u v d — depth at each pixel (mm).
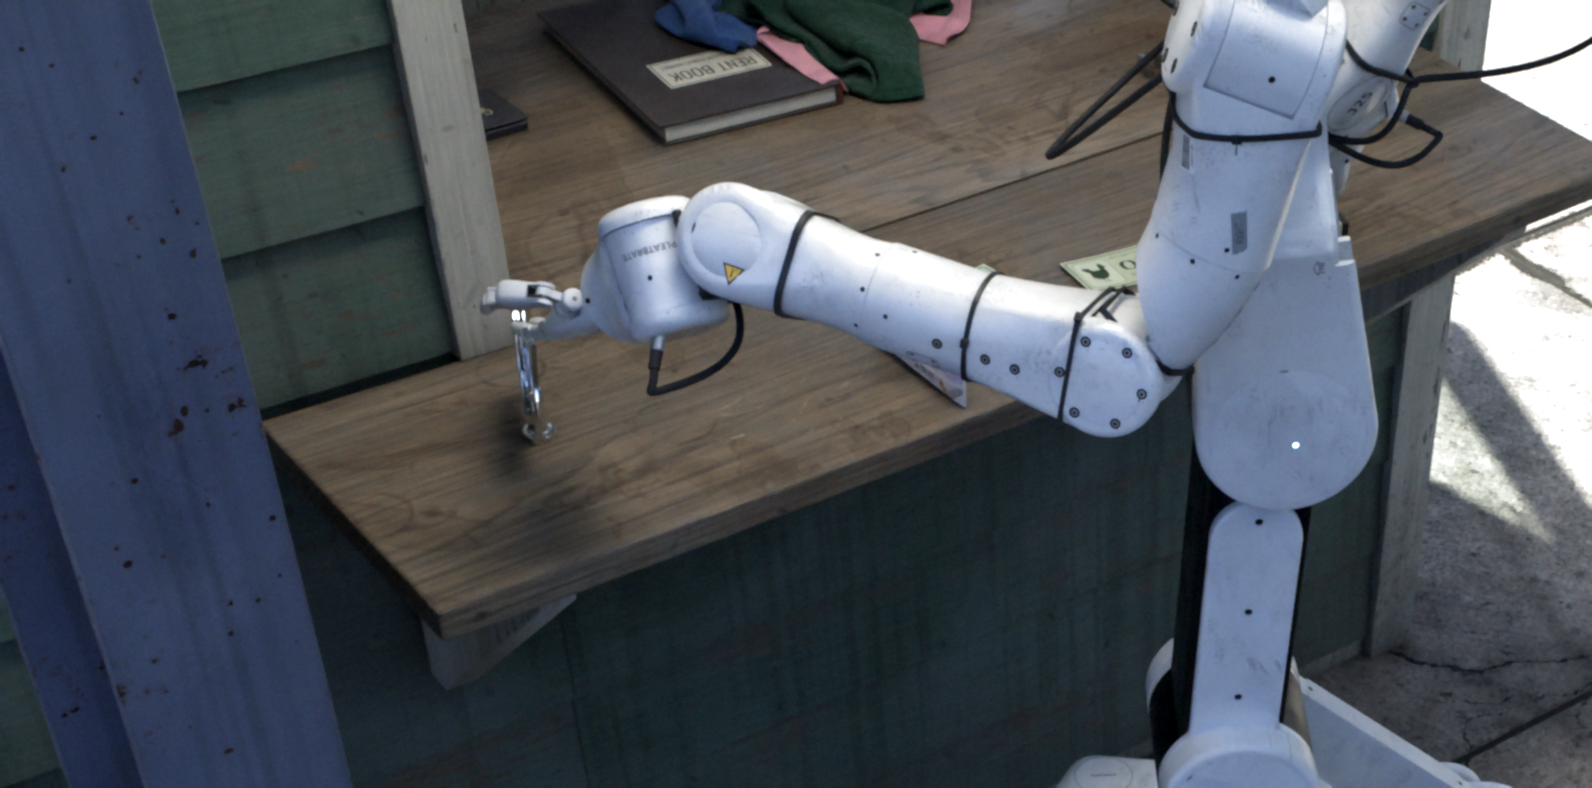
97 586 1780
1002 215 2644
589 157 2693
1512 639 3648
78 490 1733
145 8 1592
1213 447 2147
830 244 1904
